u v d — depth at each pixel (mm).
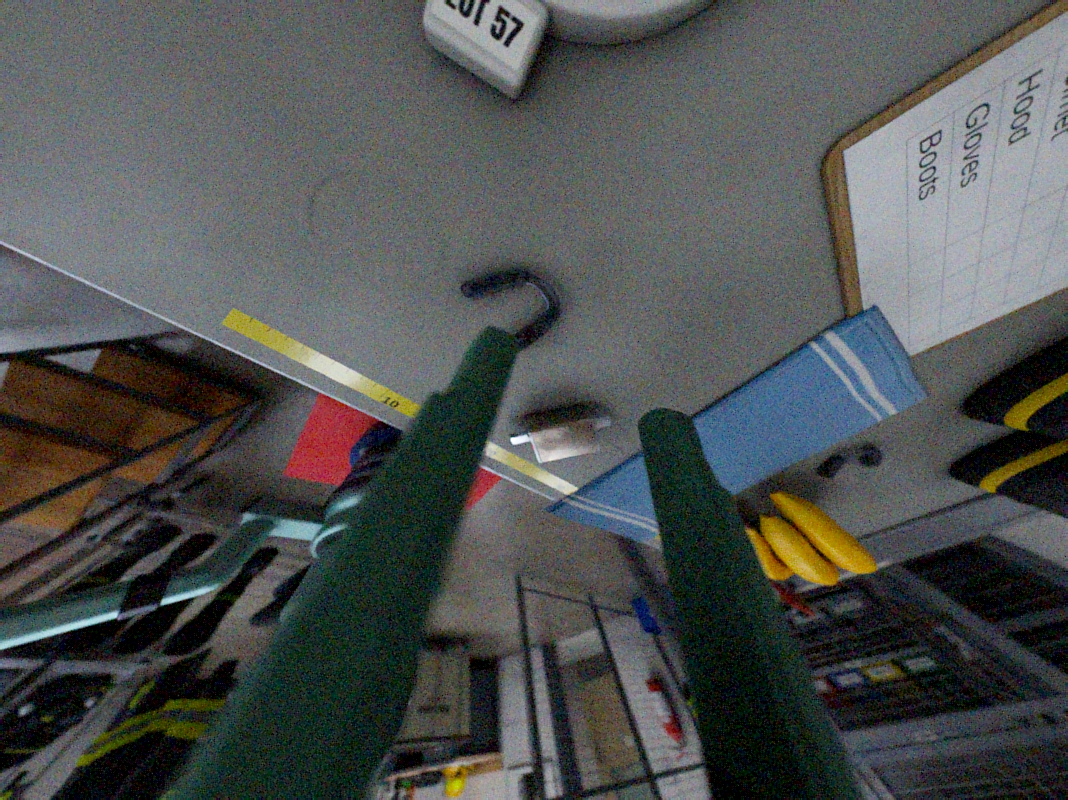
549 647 3546
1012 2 113
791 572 312
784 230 155
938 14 113
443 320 164
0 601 997
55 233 123
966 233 162
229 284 141
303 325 157
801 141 132
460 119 116
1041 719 1560
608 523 316
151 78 101
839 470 309
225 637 2391
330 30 99
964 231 162
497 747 2992
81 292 827
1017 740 775
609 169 131
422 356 176
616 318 175
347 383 181
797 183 142
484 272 151
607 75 113
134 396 805
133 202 120
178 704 851
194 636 1084
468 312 163
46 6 90
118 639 1000
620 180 133
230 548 215
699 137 127
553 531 1937
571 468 257
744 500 325
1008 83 124
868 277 172
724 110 123
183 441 896
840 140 131
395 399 192
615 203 139
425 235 138
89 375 773
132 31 95
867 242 159
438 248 142
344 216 130
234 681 917
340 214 130
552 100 115
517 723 3085
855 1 108
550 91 114
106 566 1083
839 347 201
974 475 311
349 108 110
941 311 193
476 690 3316
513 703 3253
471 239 141
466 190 129
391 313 158
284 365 170
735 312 181
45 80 99
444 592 2332
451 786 2786
